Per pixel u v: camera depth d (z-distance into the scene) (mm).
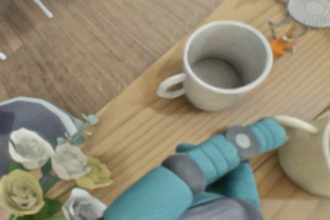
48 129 917
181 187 96
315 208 238
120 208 93
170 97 294
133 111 332
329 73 274
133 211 89
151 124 319
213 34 259
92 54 1266
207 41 272
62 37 1369
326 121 191
